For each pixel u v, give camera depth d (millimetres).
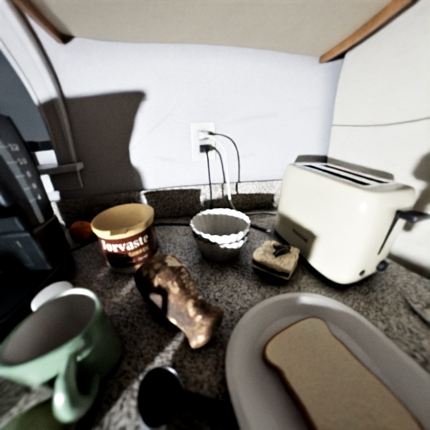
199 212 591
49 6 297
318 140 573
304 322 226
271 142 551
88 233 457
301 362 177
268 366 186
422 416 160
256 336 226
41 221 270
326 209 290
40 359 126
